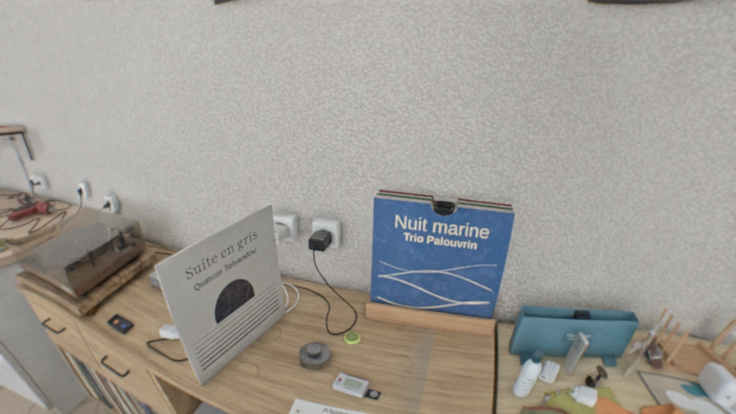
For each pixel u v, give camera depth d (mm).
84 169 1272
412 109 779
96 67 1029
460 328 813
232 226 673
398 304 857
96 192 1291
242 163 971
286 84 844
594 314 713
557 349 731
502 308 897
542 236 790
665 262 687
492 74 693
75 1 944
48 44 1071
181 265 569
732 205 592
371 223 920
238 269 708
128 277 945
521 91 686
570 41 599
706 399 564
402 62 744
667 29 517
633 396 575
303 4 750
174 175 1075
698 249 647
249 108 899
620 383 611
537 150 722
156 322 815
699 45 512
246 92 884
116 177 1195
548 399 606
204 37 856
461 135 767
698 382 600
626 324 645
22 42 1115
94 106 1105
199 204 1084
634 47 548
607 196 696
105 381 953
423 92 756
